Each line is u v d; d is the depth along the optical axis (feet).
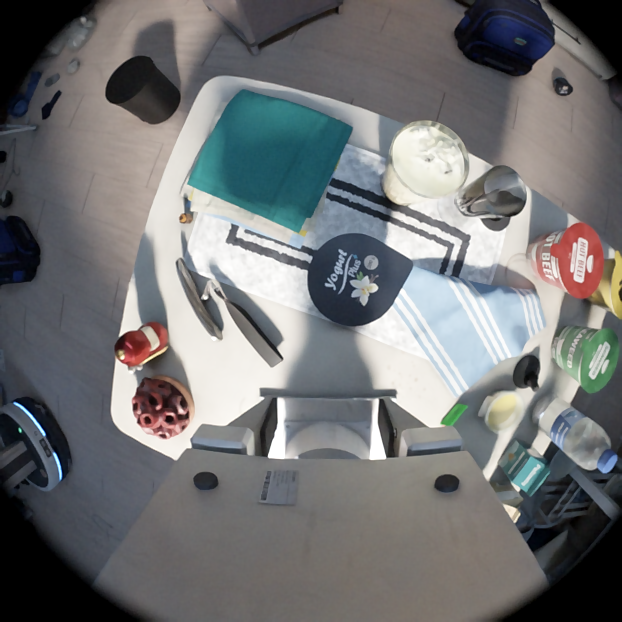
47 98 3.582
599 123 3.422
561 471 3.384
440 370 1.524
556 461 3.627
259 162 1.381
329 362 1.551
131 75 2.713
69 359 4.120
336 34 3.465
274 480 0.239
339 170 1.429
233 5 2.363
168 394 1.480
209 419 1.607
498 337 1.476
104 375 4.121
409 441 0.305
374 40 3.463
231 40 3.498
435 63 3.479
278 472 0.251
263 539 0.172
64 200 3.819
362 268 1.283
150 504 0.188
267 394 1.579
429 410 1.571
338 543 0.170
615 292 1.128
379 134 1.418
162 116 3.518
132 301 1.543
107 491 4.442
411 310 1.493
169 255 1.510
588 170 3.558
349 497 0.220
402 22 3.398
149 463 4.284
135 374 1.592
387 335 1.514
